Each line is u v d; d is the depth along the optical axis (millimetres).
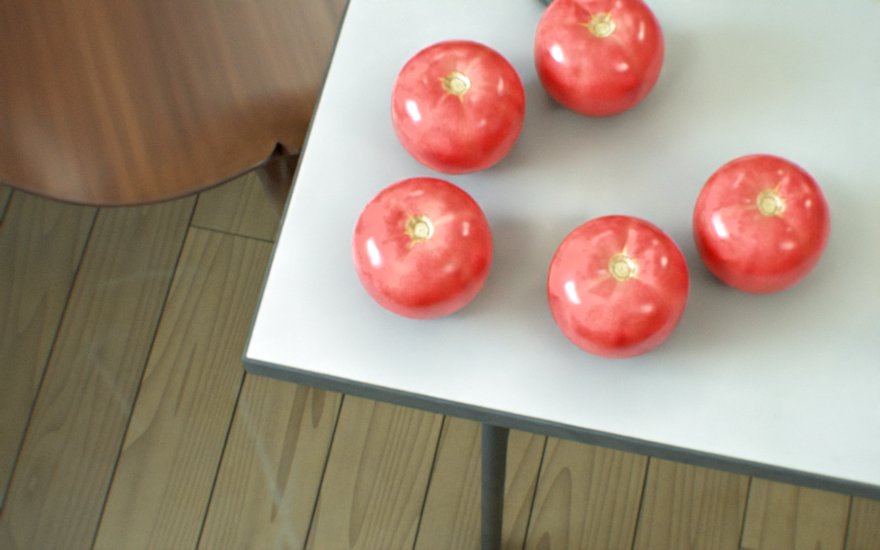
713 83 982
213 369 1692
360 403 1674
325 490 1636
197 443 1658
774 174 874
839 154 961
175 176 1231
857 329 914
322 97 981
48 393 1682
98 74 1280
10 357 1700
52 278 1738
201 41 1291
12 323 1716
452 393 901
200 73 1278
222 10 1303
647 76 920
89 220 1767
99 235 1759
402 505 1628
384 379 905
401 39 998
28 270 1742
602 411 896
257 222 1762
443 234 862
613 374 905
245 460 1650
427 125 896
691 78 984
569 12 919
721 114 973
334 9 1301
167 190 1224
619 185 954
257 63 1281
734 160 889
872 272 928
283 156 1270
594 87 913
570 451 1650
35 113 1264
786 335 913
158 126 1258
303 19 1298
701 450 886
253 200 1774
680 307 859
